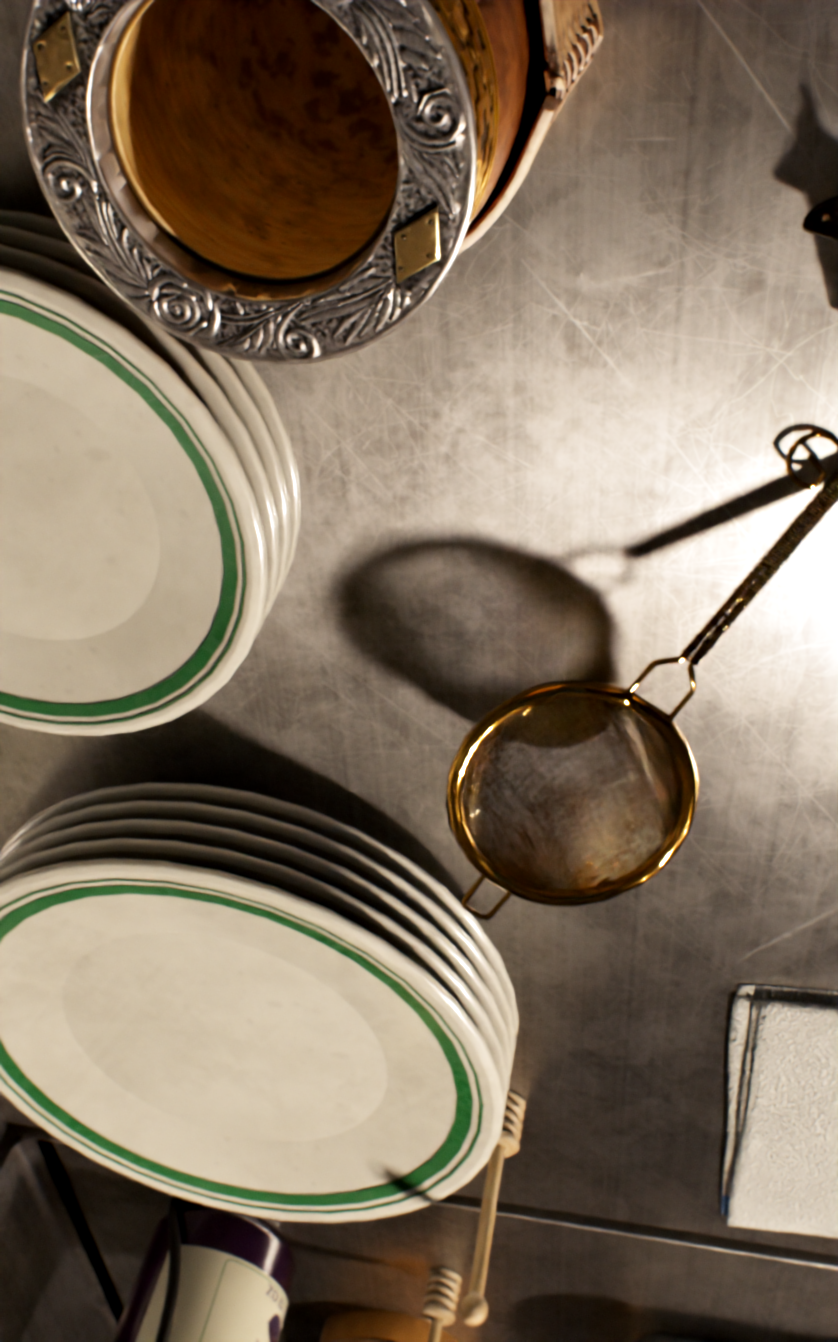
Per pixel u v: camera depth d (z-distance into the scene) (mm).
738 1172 606
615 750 467
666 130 331
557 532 414
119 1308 872
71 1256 826
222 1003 529
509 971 559
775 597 413
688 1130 607
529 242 357
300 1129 579
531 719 466
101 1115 597
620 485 399
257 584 382
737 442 382
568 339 372
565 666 448
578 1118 619
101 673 426
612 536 411
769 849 482
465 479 409
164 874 465
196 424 351
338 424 406
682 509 400
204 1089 574
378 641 458
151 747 517
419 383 391
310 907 461
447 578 435
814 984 524
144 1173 613
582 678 450
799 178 332
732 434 380
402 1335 777
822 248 342
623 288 360
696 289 356
